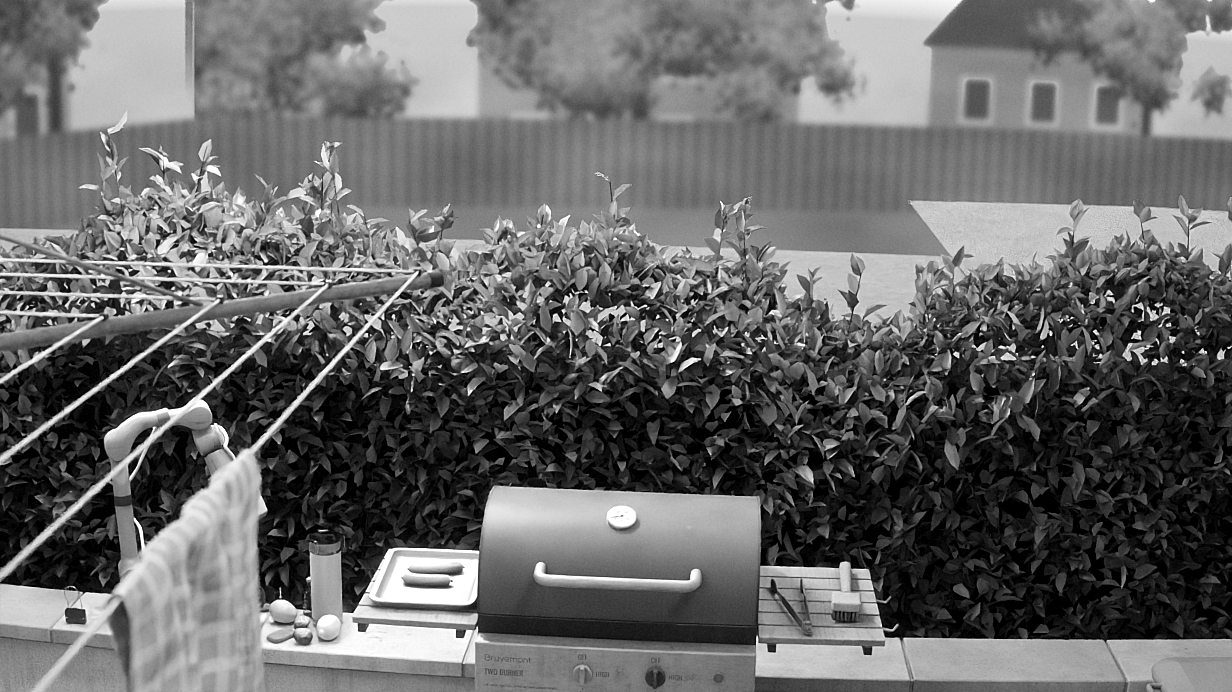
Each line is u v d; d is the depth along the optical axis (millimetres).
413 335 4218
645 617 3313
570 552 3336
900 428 4160
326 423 4343
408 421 4441
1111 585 4391
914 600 4290
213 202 4394
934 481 4279
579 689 3301
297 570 4390
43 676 4038
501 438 4178
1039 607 4306
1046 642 4064
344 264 4324
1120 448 4136
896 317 4548
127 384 4367
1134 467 4164
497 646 3291
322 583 4040
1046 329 4150
